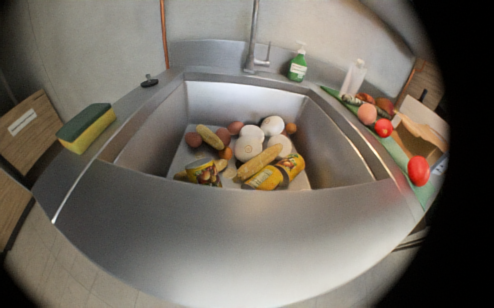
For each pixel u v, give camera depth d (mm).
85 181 94
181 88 429
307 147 369
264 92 420
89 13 342
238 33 417
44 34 345
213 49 462
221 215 83
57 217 55
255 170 333
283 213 79
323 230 58
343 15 206
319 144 306
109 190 92
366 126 176
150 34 456
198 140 433
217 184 276
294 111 441
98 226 64
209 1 340
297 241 58
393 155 90
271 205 86
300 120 430
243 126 497
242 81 410
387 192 52
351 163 172
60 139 111
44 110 785
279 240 63
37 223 369
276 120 421
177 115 425
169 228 74
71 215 63
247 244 64
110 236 61
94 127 141
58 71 606
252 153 371
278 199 89
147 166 258
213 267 53
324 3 214
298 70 372
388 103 199
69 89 735
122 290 296
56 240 368
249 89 425
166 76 382
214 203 91
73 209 68
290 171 296
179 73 407
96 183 95
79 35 425
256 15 290
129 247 58
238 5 335
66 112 975
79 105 853
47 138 856
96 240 55
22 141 505
